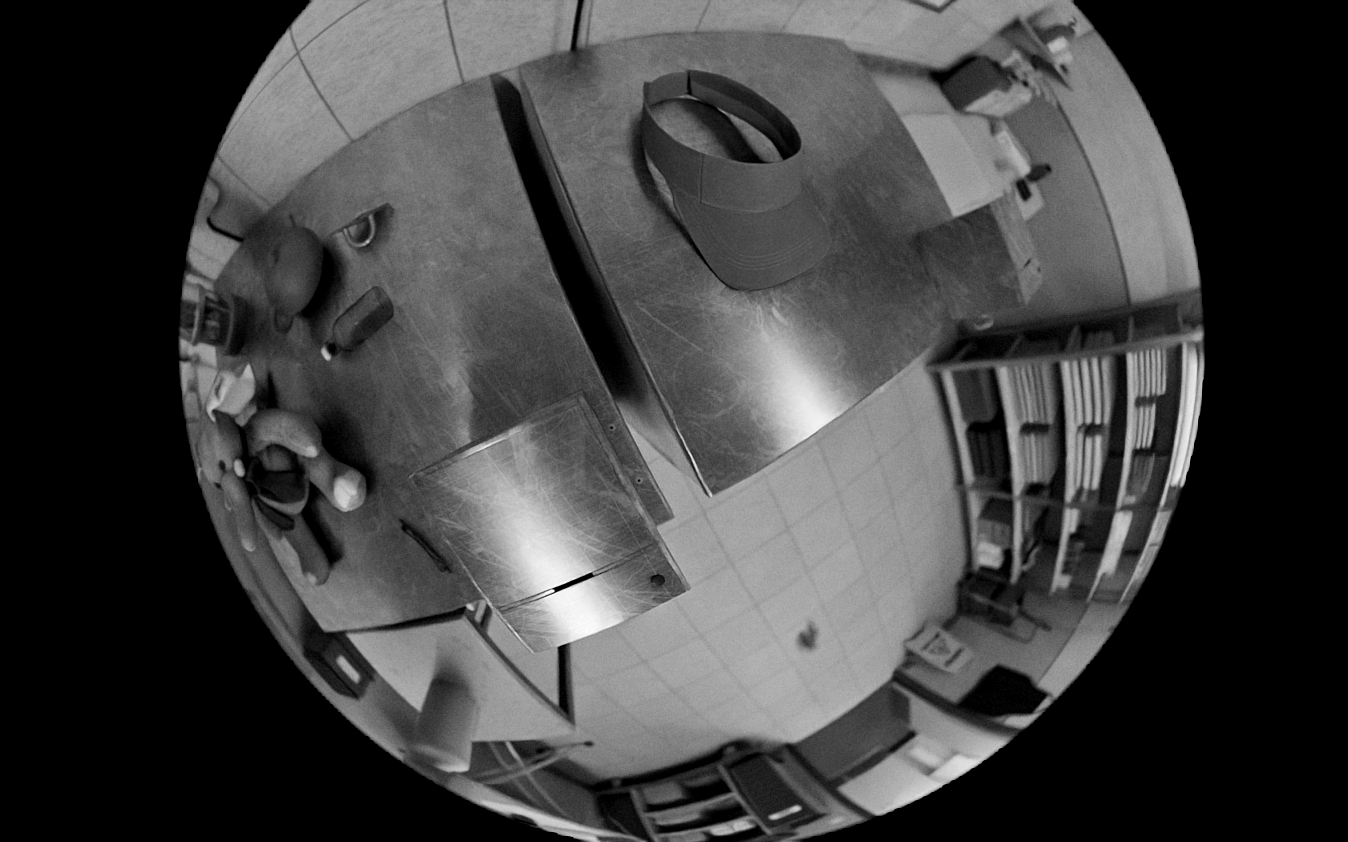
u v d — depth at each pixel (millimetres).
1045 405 1211
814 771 1008
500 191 350
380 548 267
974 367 1519
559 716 374
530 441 202
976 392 1631
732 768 1048
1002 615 1391
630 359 438
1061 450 1281
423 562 283
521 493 196
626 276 380
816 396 427
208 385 282
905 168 527
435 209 327
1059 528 1376
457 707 272
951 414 1761
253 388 165
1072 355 955
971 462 1764
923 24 566
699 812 670
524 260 352
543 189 587
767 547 1502
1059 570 1047
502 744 879
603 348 713
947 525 1854
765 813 544
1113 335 926
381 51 228
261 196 231
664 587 212
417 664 313
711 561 1427
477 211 341
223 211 145
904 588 1720
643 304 382
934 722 1096
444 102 333
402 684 283
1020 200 986
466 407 322
